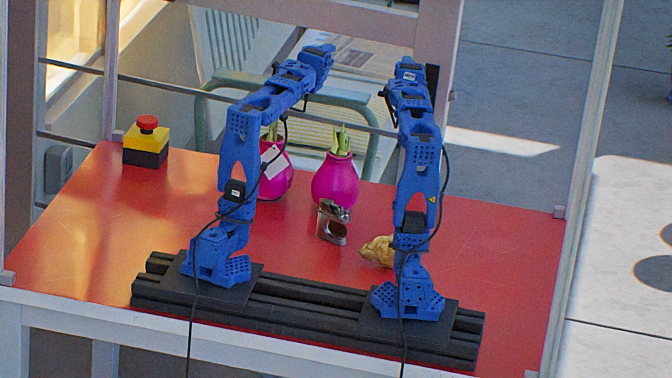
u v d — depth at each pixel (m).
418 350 2.507
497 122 5.624
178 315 2.585
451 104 5.736
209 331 2.568
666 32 6.522
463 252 2.833
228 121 2.554
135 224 2.844
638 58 6.249
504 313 2.658
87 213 2.868
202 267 2.592
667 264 4.793
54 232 2.799
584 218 5.021
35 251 2.736
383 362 2.513
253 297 2.566
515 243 2.875
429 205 2.527
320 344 2.536
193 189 2.978
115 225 2.836
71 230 2.809
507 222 2.945
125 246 2.772
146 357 3.599
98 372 3.320
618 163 5.393
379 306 2.537
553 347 2.430
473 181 5.200
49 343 3.679
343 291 2.606
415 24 3.076
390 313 2.521
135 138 3.023
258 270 2.631
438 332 2.498
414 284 2.488
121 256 2.741
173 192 2.962
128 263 2.721
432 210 2.531
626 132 5.622
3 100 2.504
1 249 2.617
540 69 6.083
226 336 2.564
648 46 6.370
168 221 2.862
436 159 2.493
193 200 2.939
